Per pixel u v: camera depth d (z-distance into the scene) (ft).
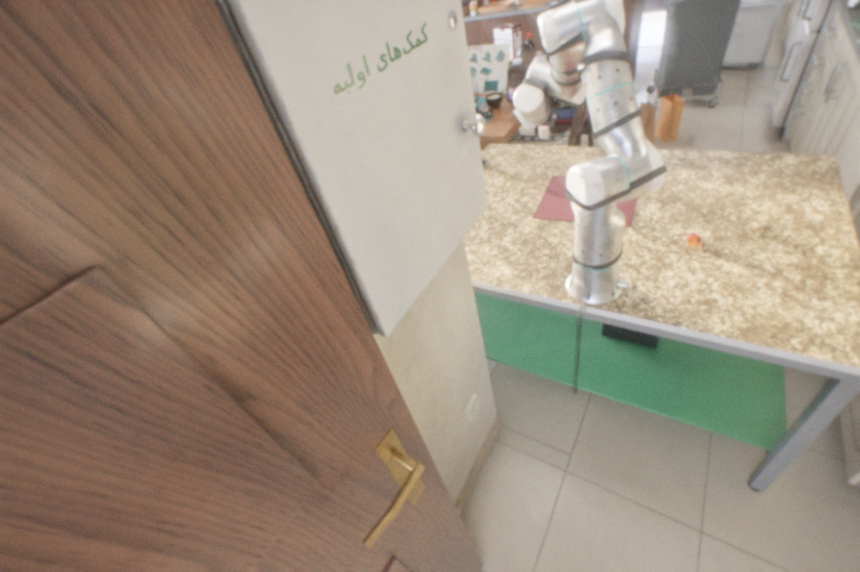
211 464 1.214
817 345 3.063
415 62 1.630
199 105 0.959
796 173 4.636
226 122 1.020
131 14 0.814
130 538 1.065
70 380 0.867
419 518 2.681
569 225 4.800
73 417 0.889
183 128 0.943
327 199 1.382
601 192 3.039
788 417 4.983
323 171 1.340
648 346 5.272
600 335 5.570
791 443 3.733
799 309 3.323
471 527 4.812
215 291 1.109
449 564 3.476
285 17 1.107
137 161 0.886
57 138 0.771
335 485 1.803
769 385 4.583
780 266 3.692
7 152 0.722
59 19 0.733
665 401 4.696
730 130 10.289
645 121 10.008
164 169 0.933
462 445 4.583
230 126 1.030
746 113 10.759
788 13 13.562
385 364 1.887
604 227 3.269
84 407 0.902
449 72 1.856
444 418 3.959
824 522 4.167
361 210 1.541
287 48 1.132
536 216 5.064
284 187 1.205
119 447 0.984
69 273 0.838
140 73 0.851
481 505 4.969
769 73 12.271
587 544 4.450
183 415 1.100
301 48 1.170
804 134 7.629
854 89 5.583
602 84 2.997
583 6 2.981
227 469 1.267
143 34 0.838
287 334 1.357
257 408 1.332
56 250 0.811
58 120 0.766
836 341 3.055
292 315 1.354
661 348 5.222
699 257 3.984
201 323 1.100
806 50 8.268
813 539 4.087
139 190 0.902
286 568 1.667
